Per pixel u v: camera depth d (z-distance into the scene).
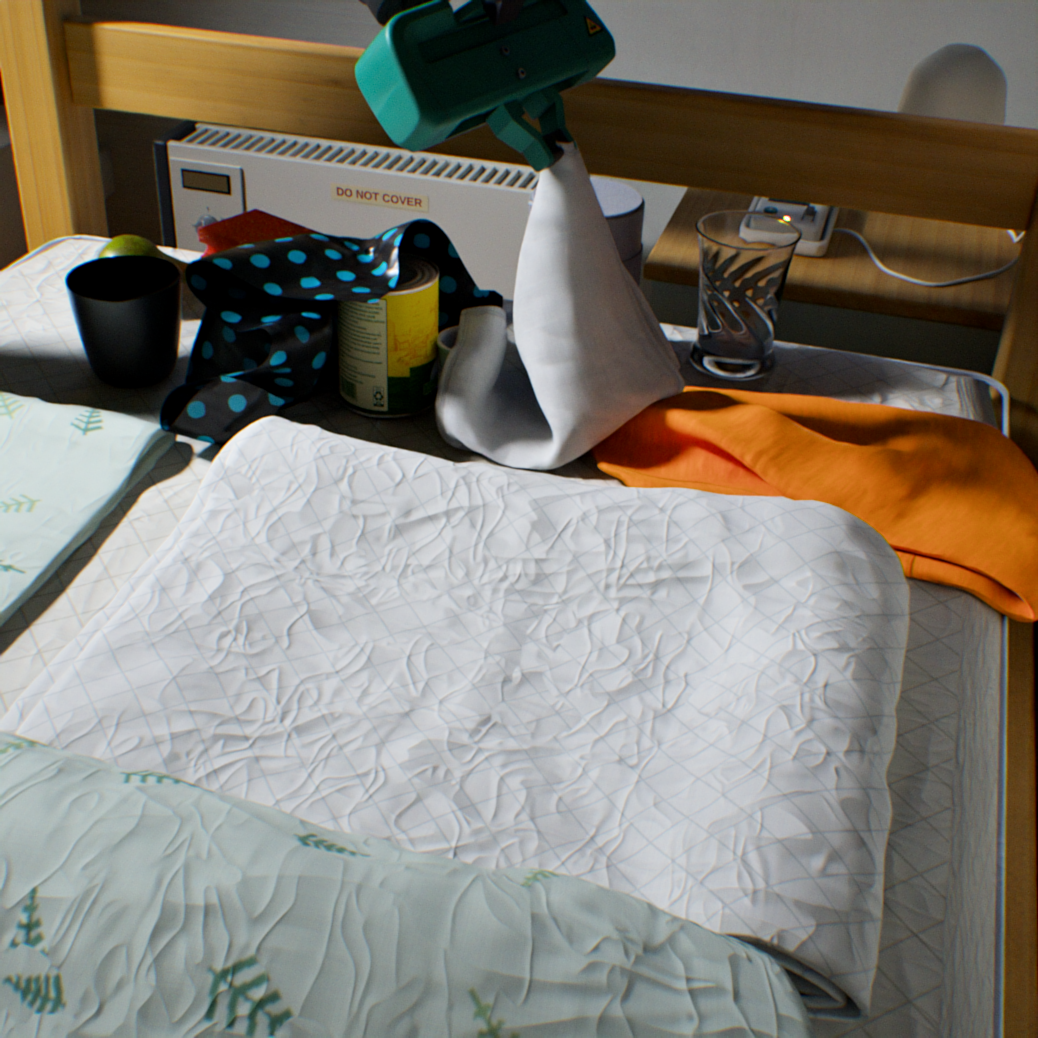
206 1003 0.524
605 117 1.227
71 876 0.566
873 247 1.463
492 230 1.805
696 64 1.830
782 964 0.626
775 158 1.205
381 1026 0.516
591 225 0.993
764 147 1.203
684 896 0.648
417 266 1.078
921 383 1.168
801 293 1.379
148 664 0.784
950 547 0.931
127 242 1.211
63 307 1.232
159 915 0.546
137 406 1.092
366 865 0.574
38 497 0.957
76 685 0.769
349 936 0.537
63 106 1.351
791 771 0.706
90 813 0.594
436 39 0.926
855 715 0.758
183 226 1.921
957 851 0.734
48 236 1.423
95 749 0.730
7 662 0.834
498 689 0.794
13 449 1.004
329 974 0.527
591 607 0.854
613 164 1.246
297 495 0.911
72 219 1.406
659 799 0.712
